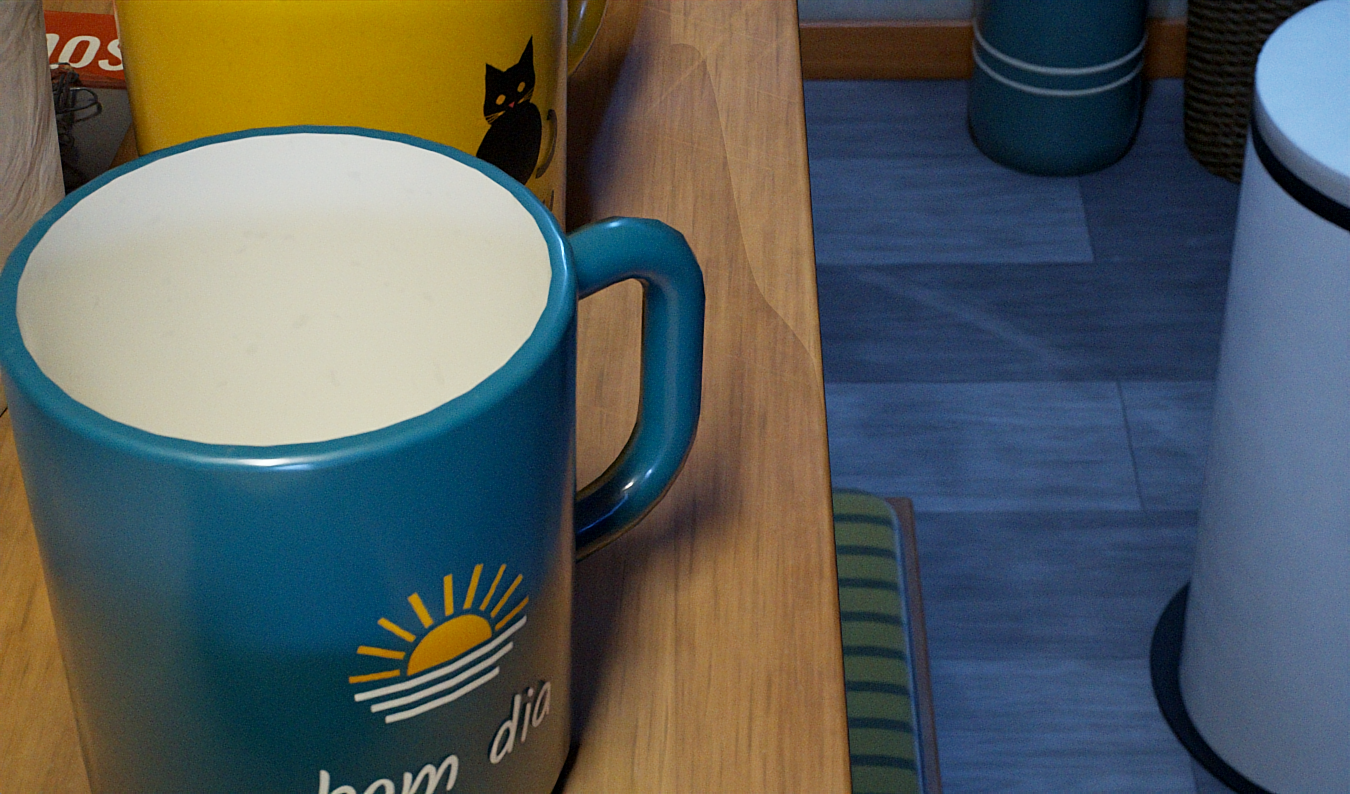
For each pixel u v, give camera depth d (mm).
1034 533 2726
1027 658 2599
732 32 663
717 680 503
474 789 453
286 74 513
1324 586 2307
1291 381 2235
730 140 630
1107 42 3077
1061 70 3086
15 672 505
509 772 458
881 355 2932
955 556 2702
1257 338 2257
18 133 543
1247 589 2370
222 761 438
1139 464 2803
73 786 484
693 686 502
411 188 465
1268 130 2175
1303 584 2319
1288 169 2157
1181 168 3184
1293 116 2159
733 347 574
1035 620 2636
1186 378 2904
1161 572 2685
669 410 490
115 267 460
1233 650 2415
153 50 524
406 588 421
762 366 570
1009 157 3171
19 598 519
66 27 662
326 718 431
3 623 514
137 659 431
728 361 571
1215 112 3131
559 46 545
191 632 423
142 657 430
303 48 509
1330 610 2316
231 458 402
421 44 513
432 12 510
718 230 604
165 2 514
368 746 437
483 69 524
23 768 487
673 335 482
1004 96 3131
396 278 476
